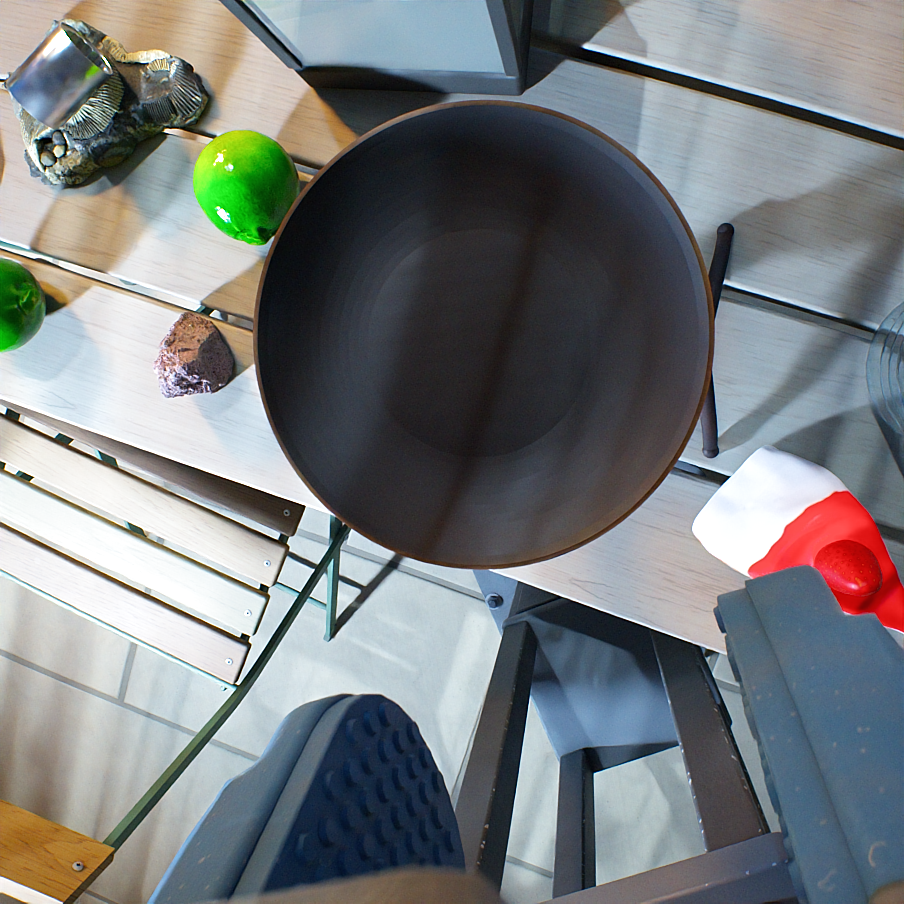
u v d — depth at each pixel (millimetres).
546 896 1261
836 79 393
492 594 1169
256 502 783
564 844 604
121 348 476
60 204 473
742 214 408
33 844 564
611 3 407
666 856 1220
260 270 456
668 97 408
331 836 77
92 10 456
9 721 1402
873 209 397
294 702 1297
